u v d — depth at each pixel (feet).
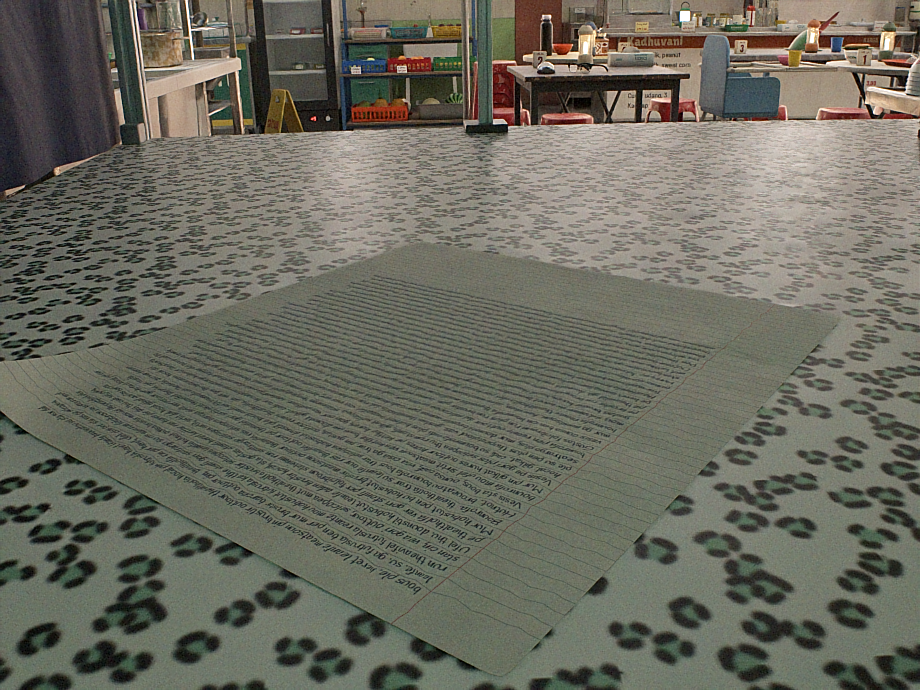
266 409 1.274
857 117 15.711
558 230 2.242
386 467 1.106
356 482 1.072
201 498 1.043
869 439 1.146
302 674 0.764
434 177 2.972
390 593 0.866
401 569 0.904
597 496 1.029
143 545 0.955
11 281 1.933
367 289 1.804
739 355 1.425
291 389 1.339
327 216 2.454
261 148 3.708
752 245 2.069
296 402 1.294
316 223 2.377
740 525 0.966
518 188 2.763
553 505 1.013
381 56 28.576
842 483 1.043
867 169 2.977
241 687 0.749
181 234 2.301
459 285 1.815
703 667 0.759
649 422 1.206
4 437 1.208
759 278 1.822
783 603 0.837
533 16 30.133
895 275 1.824
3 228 2.433
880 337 1.491
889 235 2.135
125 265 2.031
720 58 13.525
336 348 1.496
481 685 0.747
